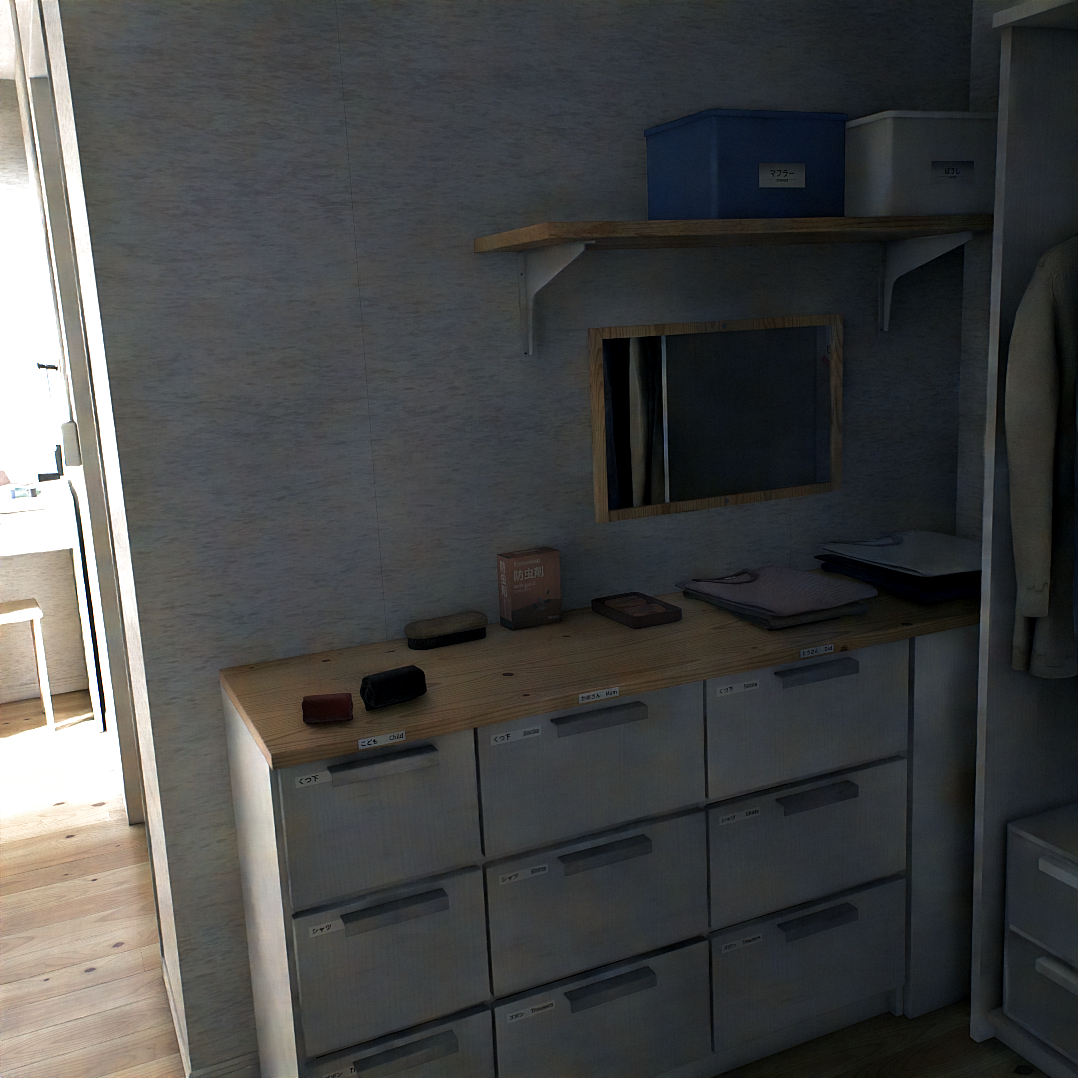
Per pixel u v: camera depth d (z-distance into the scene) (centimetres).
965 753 212.9
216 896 201.4
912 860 211.5
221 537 191.5
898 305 244.4
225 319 186.0
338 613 202.4
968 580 210.0
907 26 233.5
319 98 186.7
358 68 188.6
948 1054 207.7
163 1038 223.7
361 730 161.8
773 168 193.8
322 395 194.8
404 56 191.4
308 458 195.5
